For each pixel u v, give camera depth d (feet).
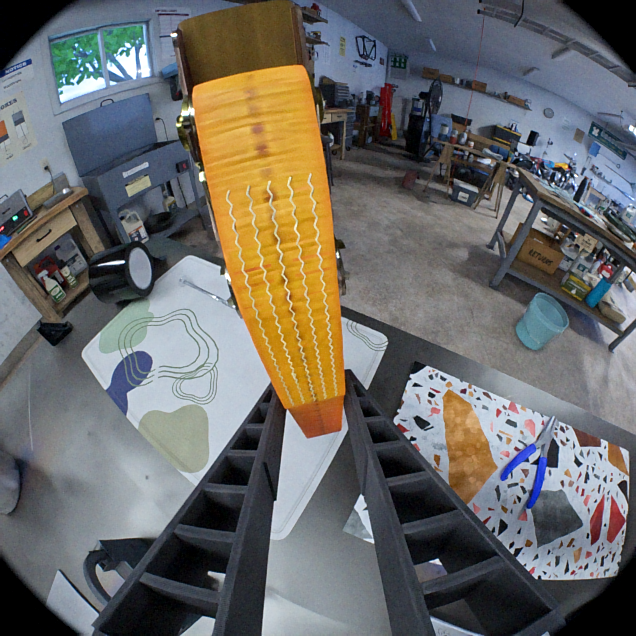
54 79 1.918
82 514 0.476
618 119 5.534
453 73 13.679
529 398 0.842
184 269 1.350
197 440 0.748
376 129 16.899
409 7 5.375
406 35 9.957
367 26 9.417
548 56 4.707
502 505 0.566
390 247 6.475
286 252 0.177
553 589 0.270
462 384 0.899
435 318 4.848
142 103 4.196
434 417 0.815
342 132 11.164
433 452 0.730
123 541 0.408
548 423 0.725
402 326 4.699
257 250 0.172
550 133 12.419
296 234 0.171
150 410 0.800
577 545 0.353
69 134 2.997
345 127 11.043
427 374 0.934
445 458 0.711
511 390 0.876
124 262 0.968
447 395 0.870
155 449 0.711
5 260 2.213
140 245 1.120
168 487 0.629
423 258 6.216
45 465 0.546
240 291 0.185
